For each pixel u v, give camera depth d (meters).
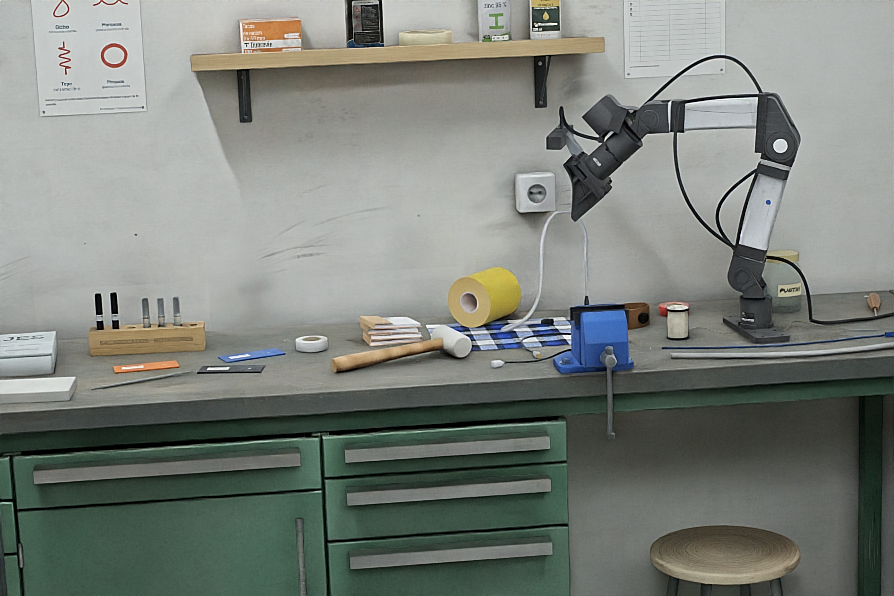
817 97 4.086
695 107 3.749
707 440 4.210
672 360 3.637
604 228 4.090
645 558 4.249
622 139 3.792
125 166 3.950
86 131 3.927
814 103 4.087
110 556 3.533
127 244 3.982
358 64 3.962
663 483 4.219
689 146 4.075
